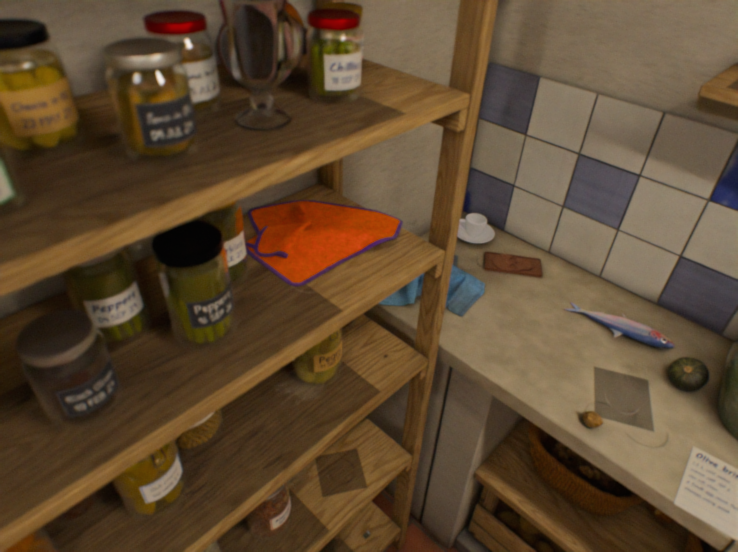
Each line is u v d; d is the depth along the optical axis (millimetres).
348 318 798
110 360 618
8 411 634
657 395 1103
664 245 1256
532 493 1357
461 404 1280
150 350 720
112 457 591
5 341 722
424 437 1474
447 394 1309
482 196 1576
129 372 688
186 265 630
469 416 1277
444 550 1654
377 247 932
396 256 913
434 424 1410
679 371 1100
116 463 586
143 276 844
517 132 1406
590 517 1313
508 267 1418
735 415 998
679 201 1190
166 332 748
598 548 1253
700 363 1094
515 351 1187
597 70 1204
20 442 602
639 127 1183
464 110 769
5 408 637
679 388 1109
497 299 1327
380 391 1032
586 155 1297
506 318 1272
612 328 1238
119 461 588
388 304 1292
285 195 1077
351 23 650
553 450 1414
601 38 1169
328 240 913
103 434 614
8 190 454
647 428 1036
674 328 1268
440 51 1228
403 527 1565
